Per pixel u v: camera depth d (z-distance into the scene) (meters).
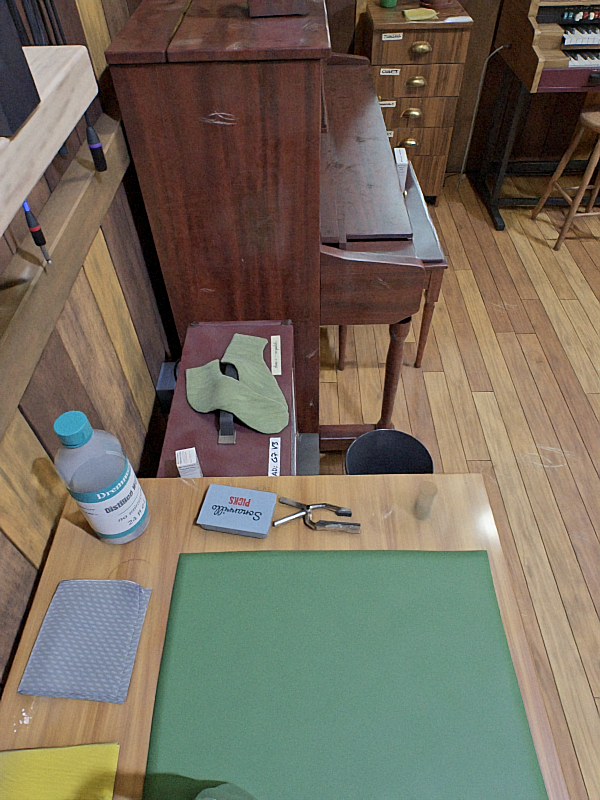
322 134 1.598
